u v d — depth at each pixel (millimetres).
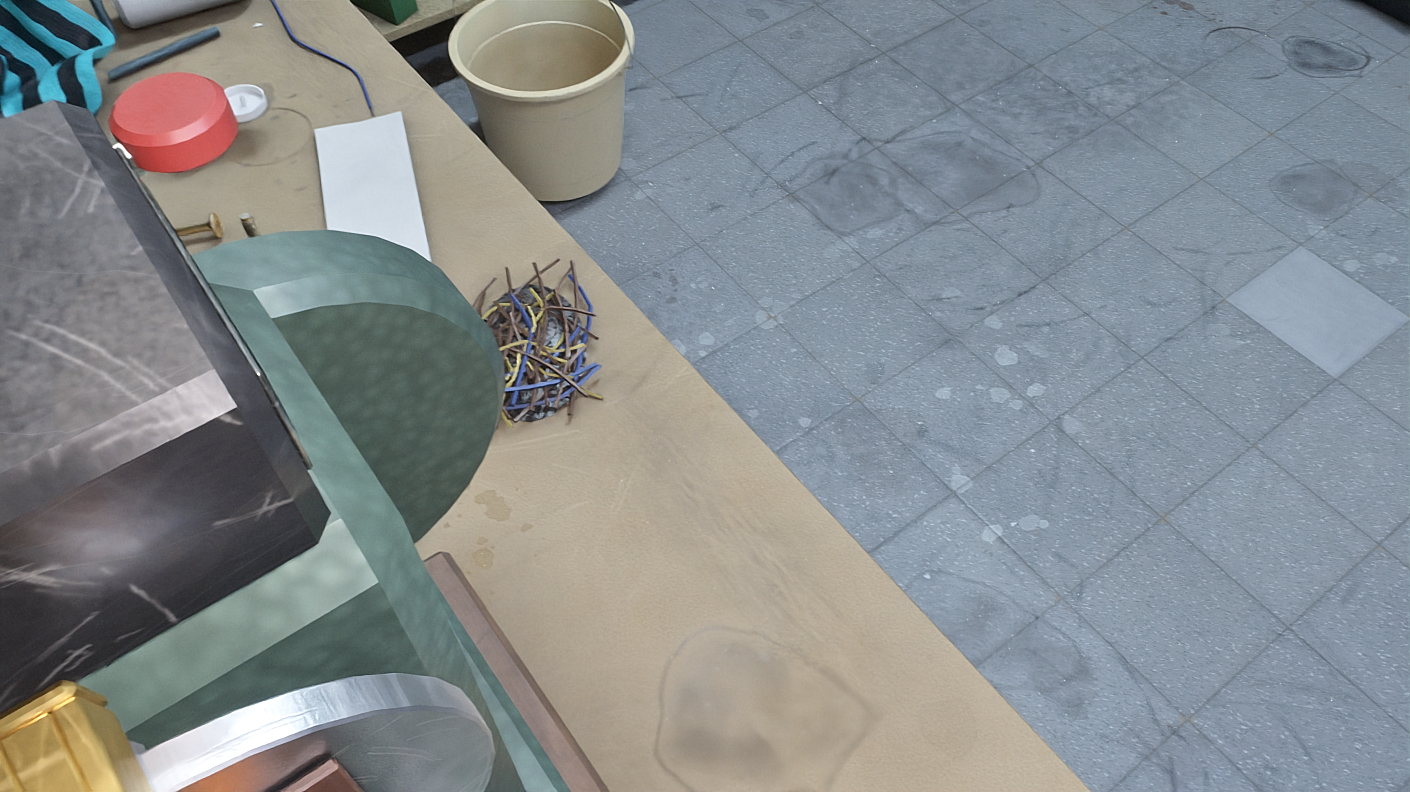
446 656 223
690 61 2065
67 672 154
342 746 168
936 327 1661
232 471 148
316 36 682
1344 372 1607
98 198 158
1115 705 1300
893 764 406
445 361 285
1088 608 1377
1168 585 1396
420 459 307
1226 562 1416
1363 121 1955
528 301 541
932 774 403
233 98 613
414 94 647
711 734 413
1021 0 2185
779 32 2121
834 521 469
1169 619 1367
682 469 485
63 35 627
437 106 640
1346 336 1649
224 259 243
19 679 149
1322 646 1345
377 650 195
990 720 416
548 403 506
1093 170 1877
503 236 575
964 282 1718
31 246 153
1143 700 1304
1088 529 1446
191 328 144
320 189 597
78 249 152
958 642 1349
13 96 633
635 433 497
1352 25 2132
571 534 465
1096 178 1864
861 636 437
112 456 135
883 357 1625
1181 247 1764
